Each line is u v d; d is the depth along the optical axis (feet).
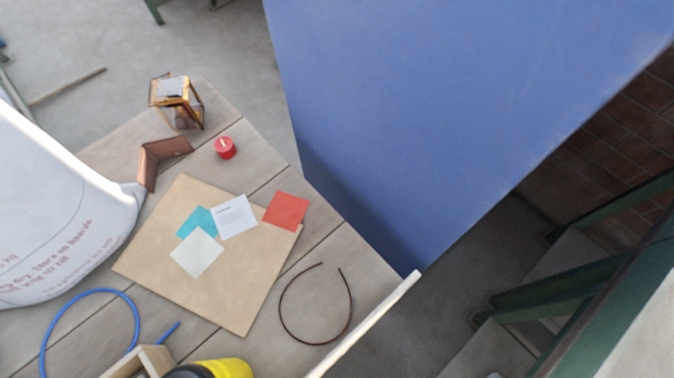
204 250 2.028
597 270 2.613
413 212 1.824
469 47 0.879
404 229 2.090
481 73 0.903
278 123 5.844
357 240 2.053
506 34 0.779
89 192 1.719
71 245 1.698
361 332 1.537
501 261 4.796
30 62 6.544
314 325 1.860
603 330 1.665
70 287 1.881
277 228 2.078
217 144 2.242
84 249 1.775
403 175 1.636
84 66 6.477
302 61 1.684
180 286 1.945
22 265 1.569
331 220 2.109
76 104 6.103
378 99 1.375
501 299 4.214
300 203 2.158
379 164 1.766
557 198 4.647
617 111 3.335
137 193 2.142
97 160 2.320
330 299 1.915
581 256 4.148
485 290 4.638
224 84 6.226
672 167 3.067
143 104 6.074
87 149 2.358
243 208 2.137
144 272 1.984
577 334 1.832
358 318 1.870
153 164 2.230
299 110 2.170
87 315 1.904
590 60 0.679
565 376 1.609
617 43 0.626
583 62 0.691
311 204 2.155
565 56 0.711
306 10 1.360
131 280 1.980
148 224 2.106
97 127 5.886
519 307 3.316
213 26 6.858
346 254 2.019
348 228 2.085
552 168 4.387
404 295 4.634
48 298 1.854
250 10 7.031
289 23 1.536
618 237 4.284
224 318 1.870
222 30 6.806
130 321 1.887
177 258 2.007
